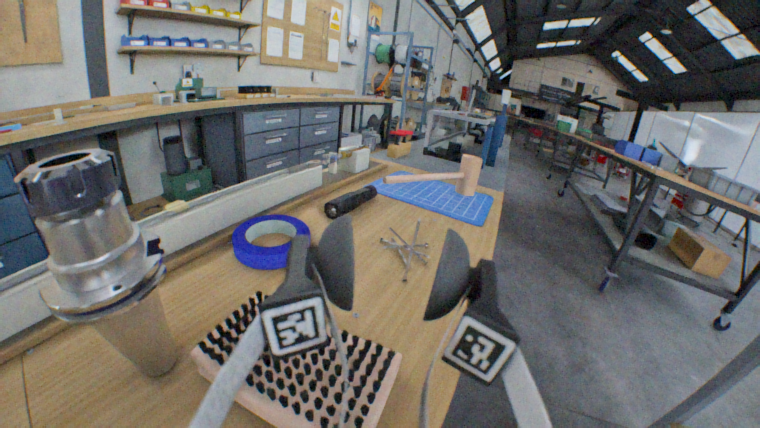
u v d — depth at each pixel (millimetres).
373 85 3837
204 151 2048
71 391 130
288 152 2050
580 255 1917
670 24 5793
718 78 5528
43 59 773
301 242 97
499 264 1717
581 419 723
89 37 948
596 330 1158
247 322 207
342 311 291
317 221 474
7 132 539
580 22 9068
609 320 1223
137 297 129
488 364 71
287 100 1805
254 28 1999
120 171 1428
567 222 2554
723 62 4812
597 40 11280
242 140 1628
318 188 585
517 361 64
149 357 159
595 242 2175
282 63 2439
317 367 187
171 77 1550
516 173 4296
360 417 145
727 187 889
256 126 1682
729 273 1768
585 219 2718
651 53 8253
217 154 1834
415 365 234
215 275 310
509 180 3781
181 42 1377
